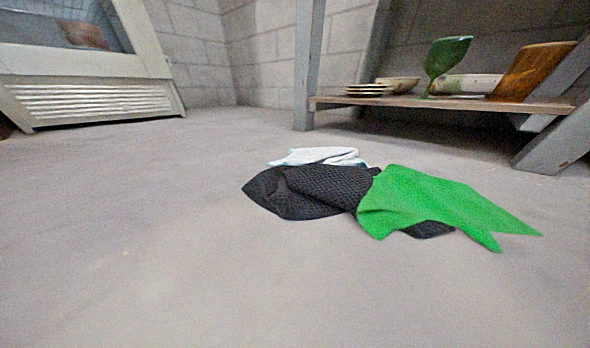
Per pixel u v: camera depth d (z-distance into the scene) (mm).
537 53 585
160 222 231
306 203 260
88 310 140
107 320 134
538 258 181
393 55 820
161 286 156
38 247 195
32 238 207
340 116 1079
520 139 596
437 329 128
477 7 612
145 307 141
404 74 831
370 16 801
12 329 129
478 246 195
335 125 822
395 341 122
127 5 674
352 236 209
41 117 676
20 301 146
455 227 222
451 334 126
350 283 159
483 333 126
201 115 1127
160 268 172
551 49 566
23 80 614
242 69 1486
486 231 212
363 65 852
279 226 224
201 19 1273
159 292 152
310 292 152
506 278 162
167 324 131
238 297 148
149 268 172
